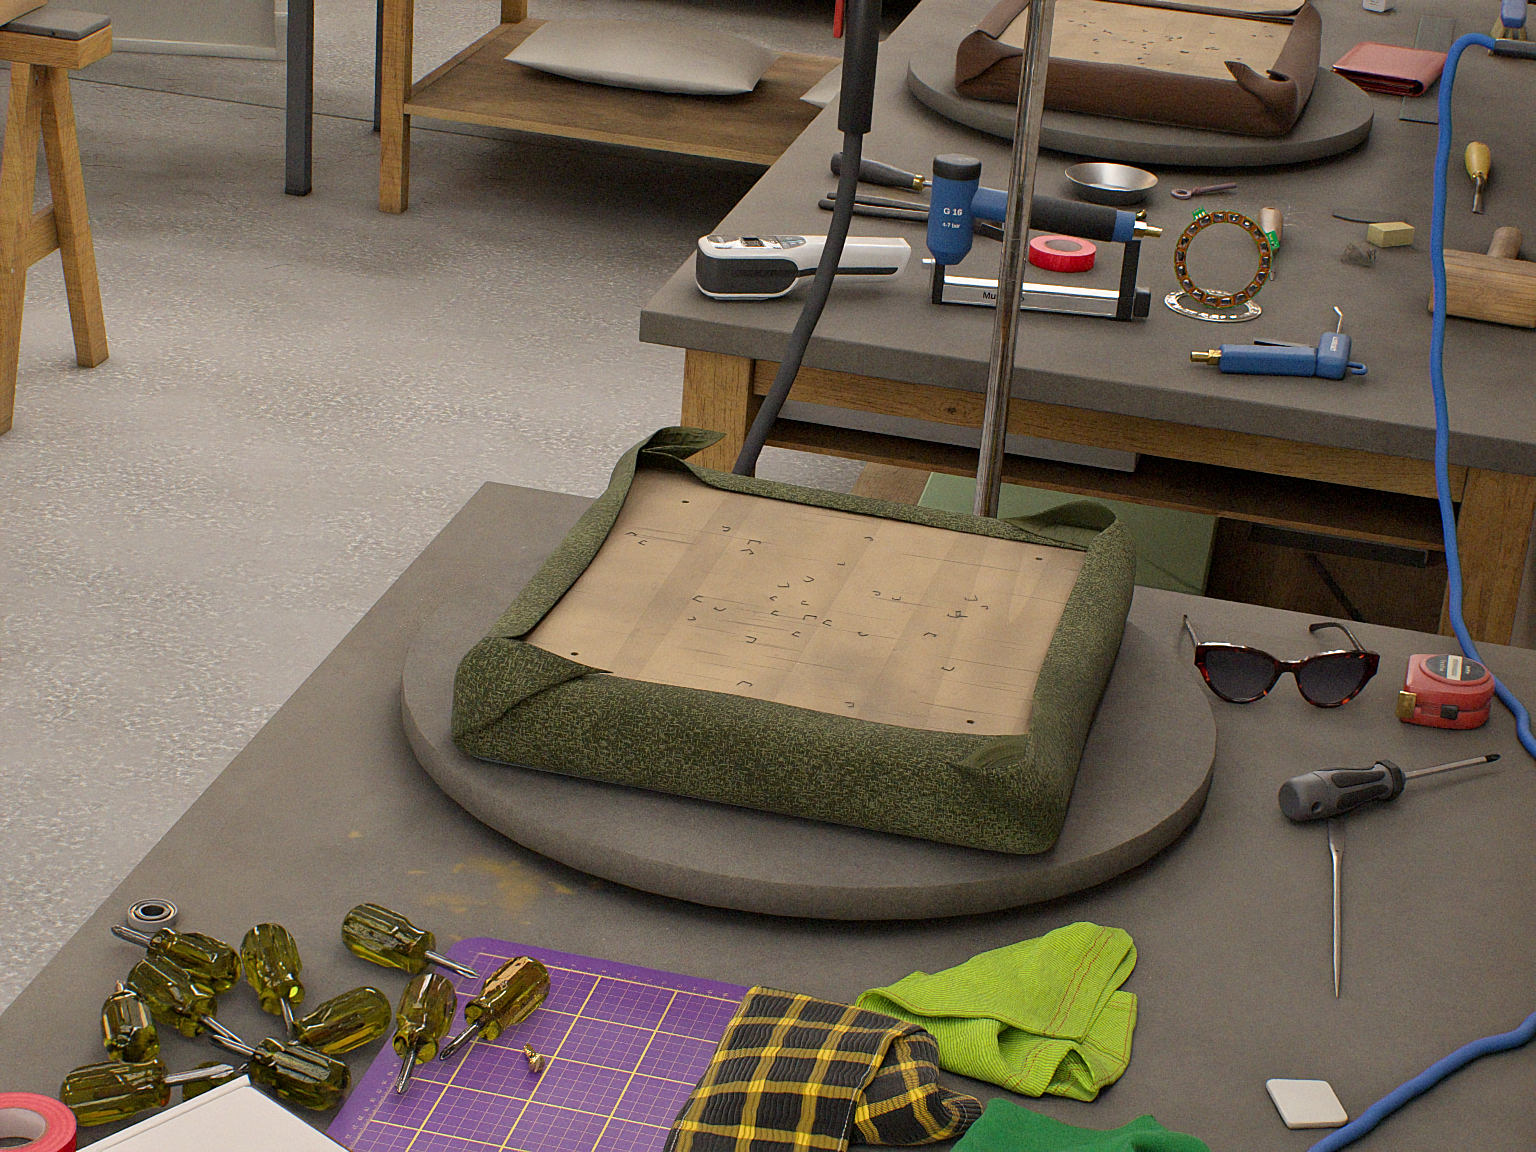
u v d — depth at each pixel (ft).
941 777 6.740
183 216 19.489
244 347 17.413
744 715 6.857
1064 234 10.599
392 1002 6.348
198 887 6.713
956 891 6.721
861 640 7.297
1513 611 10.254
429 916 6.674
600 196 20.558
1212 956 6.770
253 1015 6.265
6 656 13.622
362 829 7.003
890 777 6.772
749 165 21.486
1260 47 13.163
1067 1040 6.248
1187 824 7.200
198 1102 5.482
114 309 17.822
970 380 10.250
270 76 22.646
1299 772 7.622
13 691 13.319
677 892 6.717
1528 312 10.885
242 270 18.624
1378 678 8.163
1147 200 12.070
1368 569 13.979
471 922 6.664
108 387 16.687
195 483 15.566
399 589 8.211
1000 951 6.652
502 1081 6.096
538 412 16.833
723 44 20.310
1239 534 14.244
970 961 6.533
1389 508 10.739
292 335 17.652
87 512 15.131
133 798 12.530
